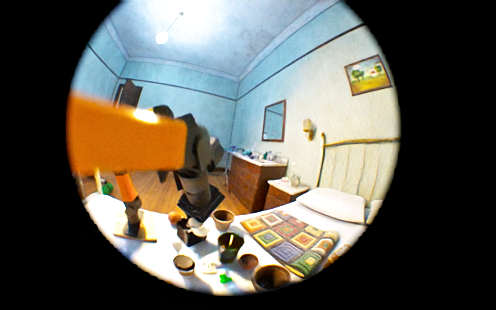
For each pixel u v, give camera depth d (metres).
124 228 0.163
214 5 1.307
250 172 1.502
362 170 0.492
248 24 1.762
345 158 0.717
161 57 3.000
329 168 0.871
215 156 0.229
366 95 0.522
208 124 3.728
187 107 3.506
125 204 0.222
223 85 4.020
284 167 1.470
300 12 1.085
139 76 2.864
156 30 1.767
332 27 0.729
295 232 0.347
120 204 0.293
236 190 1.766
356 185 0.502
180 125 0.115
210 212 0.206
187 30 1.979
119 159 0.054
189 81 3.570
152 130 0.086
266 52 2.478
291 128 1.567
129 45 1.978
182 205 0.201
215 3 1.257
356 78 0.611
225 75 4.010
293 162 1.393
